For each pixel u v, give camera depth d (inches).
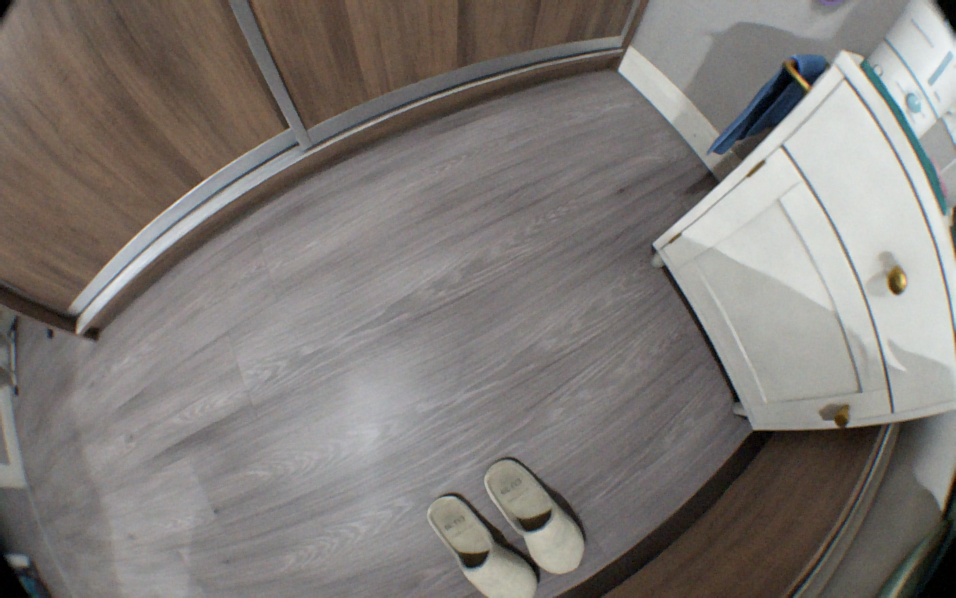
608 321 24.90
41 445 14.35
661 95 31.15
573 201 27.95
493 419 22.45
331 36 16.75
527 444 21.98
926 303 4.60
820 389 12.74
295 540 18.55
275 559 17.72
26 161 5.86
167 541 16.17
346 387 22.58
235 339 23.01
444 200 27.36
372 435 21.67
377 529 19.51
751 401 19.17
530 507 20.03
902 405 6.07
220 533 17.72
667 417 22.73
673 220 28.08
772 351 16.34
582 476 21.32
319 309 24.17
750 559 9.82
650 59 29.84
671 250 22.20
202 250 25.13
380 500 20.24
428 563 18.87
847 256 9.40
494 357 23.76
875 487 6.13
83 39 5.12
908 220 5.07
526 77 30.93
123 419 19.37
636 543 19.50
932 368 4.07
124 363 21.11
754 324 17.33
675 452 21.85
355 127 25.17
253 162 23.05
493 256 26.05
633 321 24.98
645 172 29.55
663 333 24.78
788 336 14.72
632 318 25.05
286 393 22.11
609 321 24.91
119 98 10.36
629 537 19.70
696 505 20.35
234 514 18.54
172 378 21.42
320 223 26.31
